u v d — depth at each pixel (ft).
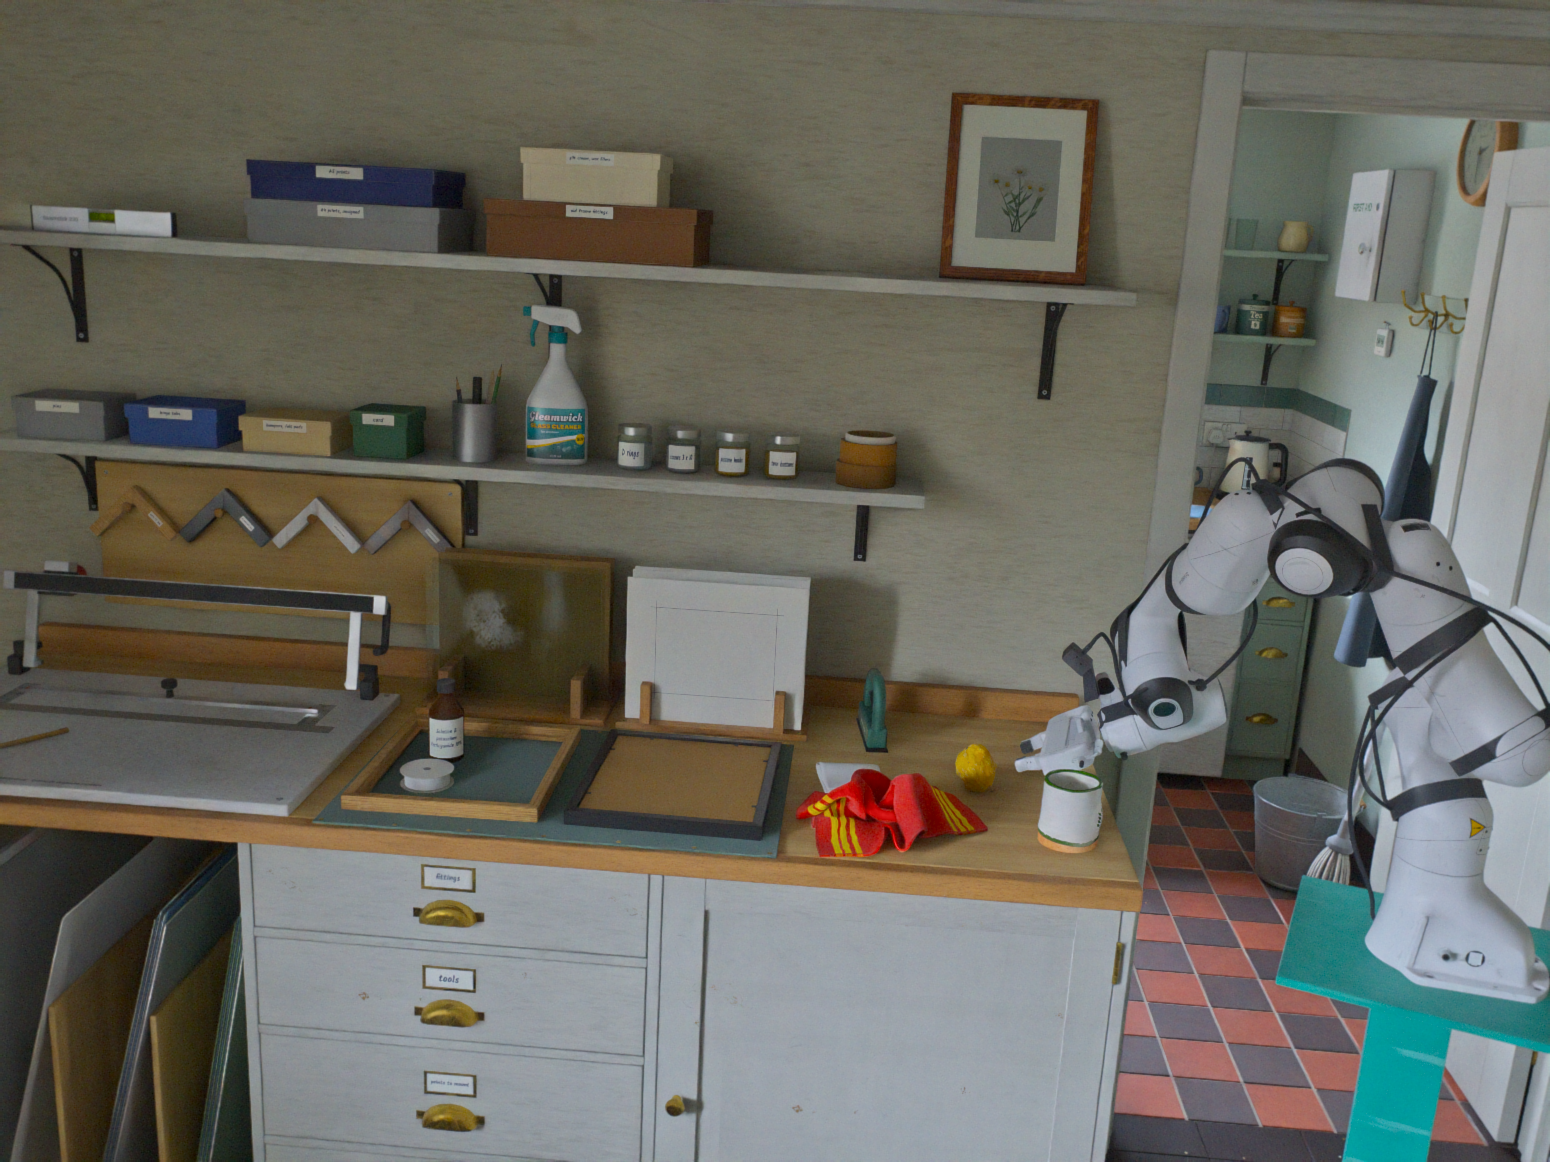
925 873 6.335
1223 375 16.291
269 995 6.819
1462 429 10.693
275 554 8.468
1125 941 6.449
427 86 7.794
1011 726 8.268
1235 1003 11.011
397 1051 6.850
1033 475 8.108
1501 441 10.092
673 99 7.725
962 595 8.313
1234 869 13.364
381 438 7.841
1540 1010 5.813
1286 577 5.598
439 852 6.458
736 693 7.883
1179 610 6.759
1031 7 7.439
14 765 6.828
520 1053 6.807
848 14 7.557
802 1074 6.762
